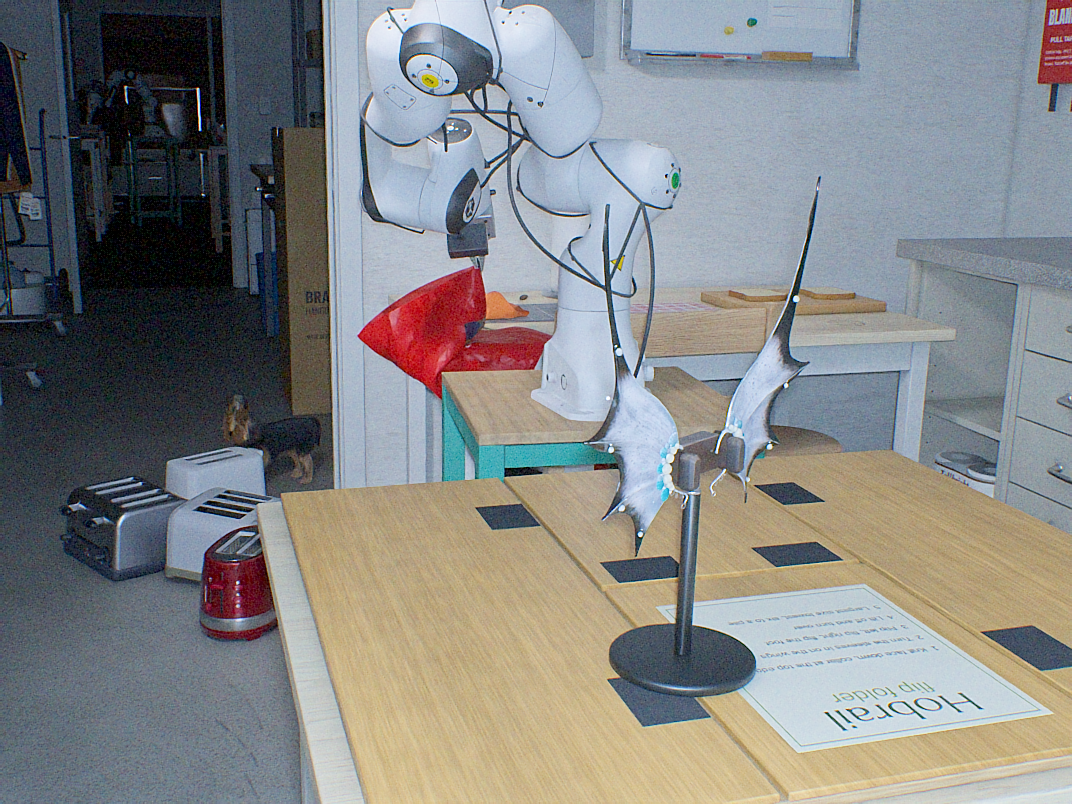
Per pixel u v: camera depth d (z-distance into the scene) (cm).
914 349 251.4
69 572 301.4
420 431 284.1
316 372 460.1
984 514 122.7
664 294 290.2
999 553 111.6
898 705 82.2
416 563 106.3
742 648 88.6
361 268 278.2
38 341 597.6
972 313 280.6
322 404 463.8
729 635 90.8
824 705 82.0
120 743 220.7
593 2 271.4
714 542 113.1
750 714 80.6
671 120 293.3
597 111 160.0
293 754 218.0
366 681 84.1
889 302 324.1
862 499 126.9
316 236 447.7
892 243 320.0
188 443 420.0
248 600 261.3
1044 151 312.5
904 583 103.9
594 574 104.6
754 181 303.7
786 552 110.6
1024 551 112.3
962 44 311.9
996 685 85.4
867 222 316.2
